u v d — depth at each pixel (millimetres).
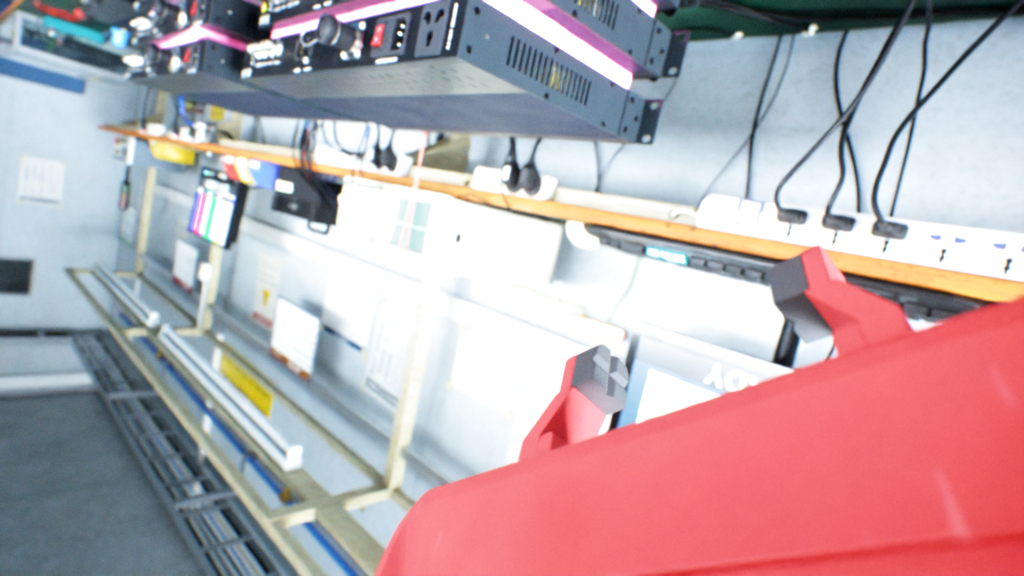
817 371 105
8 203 3472
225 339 2520
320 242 1980
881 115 844
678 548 101
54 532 2564
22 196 3510
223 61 703
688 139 1055
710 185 1007
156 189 3329
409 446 1571
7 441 3197
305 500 1304
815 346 887
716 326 998
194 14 716
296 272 2090
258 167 1558
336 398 1650
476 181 913
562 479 136
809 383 104
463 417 1428
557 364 1234
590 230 749
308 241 2007
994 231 473
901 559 78
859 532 81
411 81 469
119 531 2658
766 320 940
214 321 2492
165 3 743
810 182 906
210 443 1463
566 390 178
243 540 2055
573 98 455
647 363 903
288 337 1868
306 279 2034
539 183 813
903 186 820
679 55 506
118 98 3743
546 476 141
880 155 842
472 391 1409
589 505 124
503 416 1335
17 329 3650
